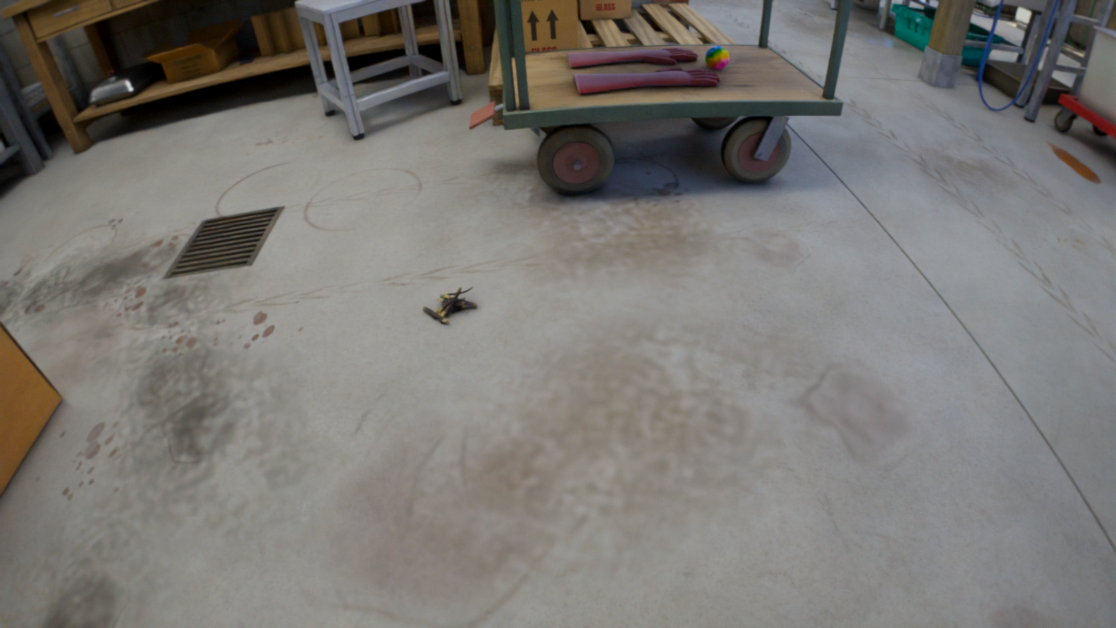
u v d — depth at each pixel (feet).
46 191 6.025
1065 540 2.282
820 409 3.040
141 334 3.671
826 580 2.311
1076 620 1.973
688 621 2.224
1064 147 5.916
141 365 3.423
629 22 7.634
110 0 5.660
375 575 2.393
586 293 3.836
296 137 6.232
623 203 4.686
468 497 2.711
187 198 5.290
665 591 2.332
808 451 2.840
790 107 4.204
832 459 2.792
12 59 7.067
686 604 2.282
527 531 2.572
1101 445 2.674
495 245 4.289
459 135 5.873
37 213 5.522
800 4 11.300
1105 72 5.281
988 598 2.138
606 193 4.816
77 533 2.425
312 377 3.323
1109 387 2.995
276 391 3.239
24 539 2.350
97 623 2.069
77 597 2.151
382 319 3.704
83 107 7.870
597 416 3.071
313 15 5.249
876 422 2.949
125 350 3.542
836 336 3.463
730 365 3.315
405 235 4.450
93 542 2.397
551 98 4.233
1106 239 4.318
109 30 7.327
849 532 2.477
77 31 7.155
